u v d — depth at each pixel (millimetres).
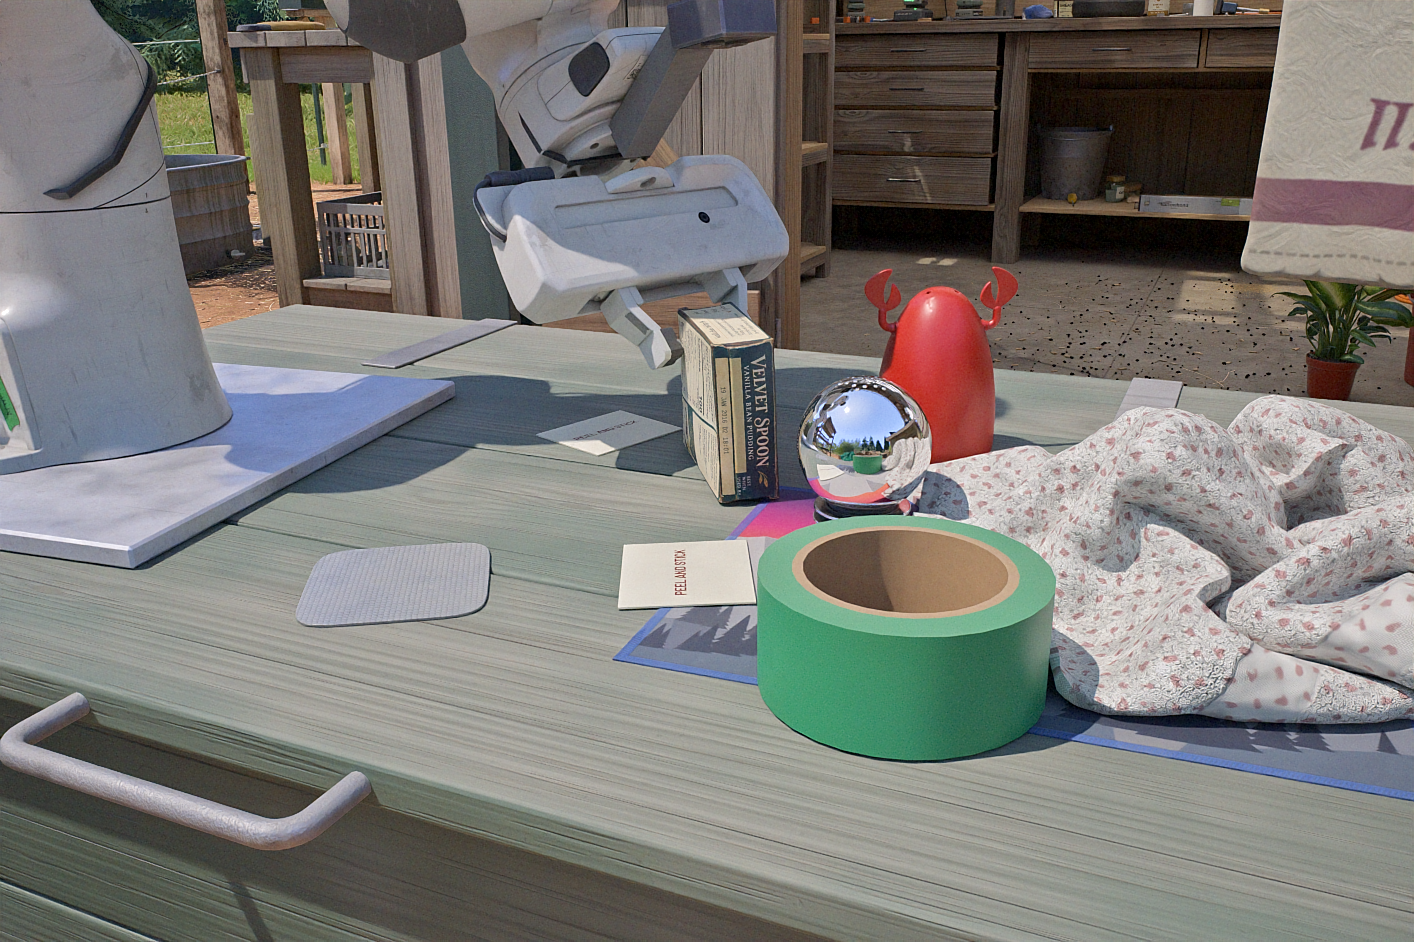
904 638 402
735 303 744
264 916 519
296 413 786
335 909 497
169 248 724
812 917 362
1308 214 1046
